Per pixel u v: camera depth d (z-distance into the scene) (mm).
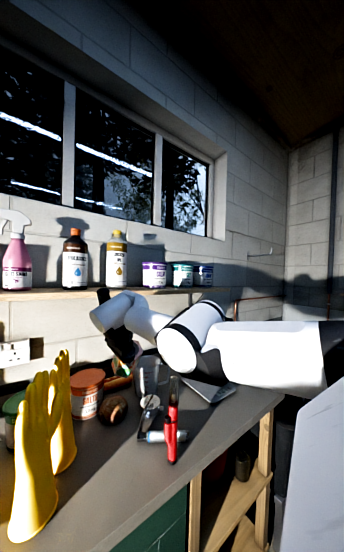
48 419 399
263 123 1611
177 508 498
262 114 1553
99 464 474
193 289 878
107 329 439
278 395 778
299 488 62
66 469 459
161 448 524
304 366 184
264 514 821
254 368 220
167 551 482
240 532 887
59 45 744
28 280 577
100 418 628
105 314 429
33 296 510
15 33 707
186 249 1149
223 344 252
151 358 1005
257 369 218
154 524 453
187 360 259
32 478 341
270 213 1782
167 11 953
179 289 830
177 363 276
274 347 208
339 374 166
